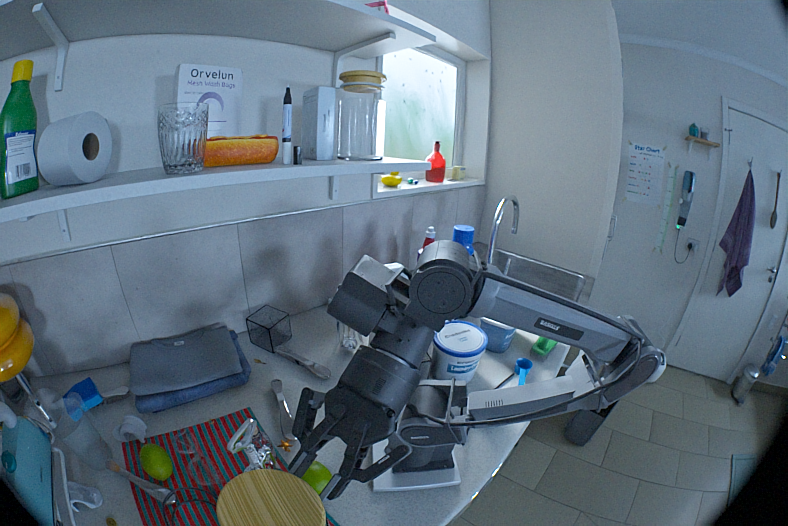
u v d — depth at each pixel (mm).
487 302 240
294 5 389
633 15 949
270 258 685
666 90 1123
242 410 422
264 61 567
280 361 580
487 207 1388
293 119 656
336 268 838
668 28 842
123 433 250
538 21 986
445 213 1168
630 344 207
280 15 425
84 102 319
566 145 1039
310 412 256
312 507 156
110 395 317
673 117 1131
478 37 1117
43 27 138
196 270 557
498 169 1312
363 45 595
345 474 192
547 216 1155
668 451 541
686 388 889
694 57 846
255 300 675
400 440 215
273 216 666
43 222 291
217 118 468
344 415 238
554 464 841
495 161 1317
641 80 1260
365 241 894
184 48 437
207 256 571
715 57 683
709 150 936
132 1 236
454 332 563
